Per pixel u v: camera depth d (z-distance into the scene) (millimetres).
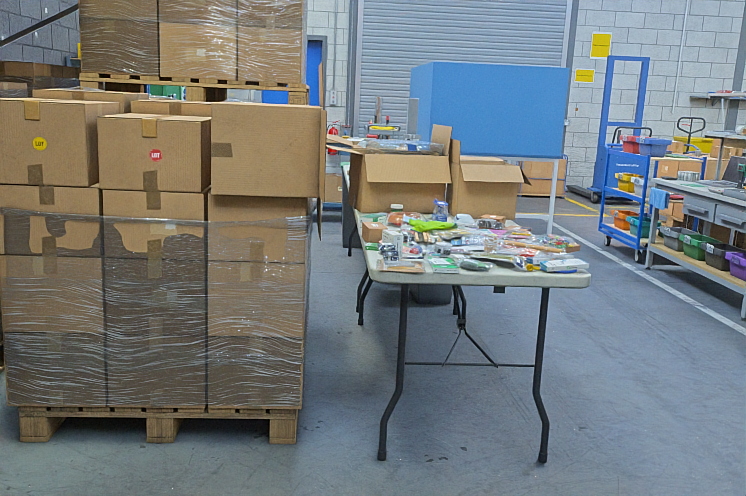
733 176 5594
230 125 2427
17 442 2669
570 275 2443
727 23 11026
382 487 2470
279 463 2598
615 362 3790
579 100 11119
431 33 10712
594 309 4761
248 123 2431
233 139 2437
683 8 10936
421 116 7615
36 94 2824
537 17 10766
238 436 2786
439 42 10746
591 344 4057
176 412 2689
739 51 11126
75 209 2501
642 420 3102
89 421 2857
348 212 6241
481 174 3426
